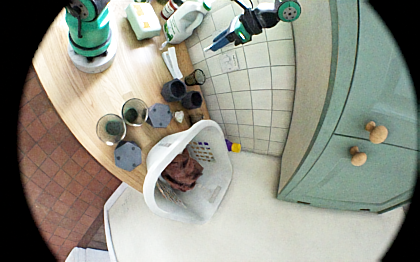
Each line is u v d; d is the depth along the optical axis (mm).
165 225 384
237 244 270
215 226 360
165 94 320
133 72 215
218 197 455
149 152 314
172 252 257
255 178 520
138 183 286
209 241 302
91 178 415
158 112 285
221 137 358
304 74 173
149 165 230
